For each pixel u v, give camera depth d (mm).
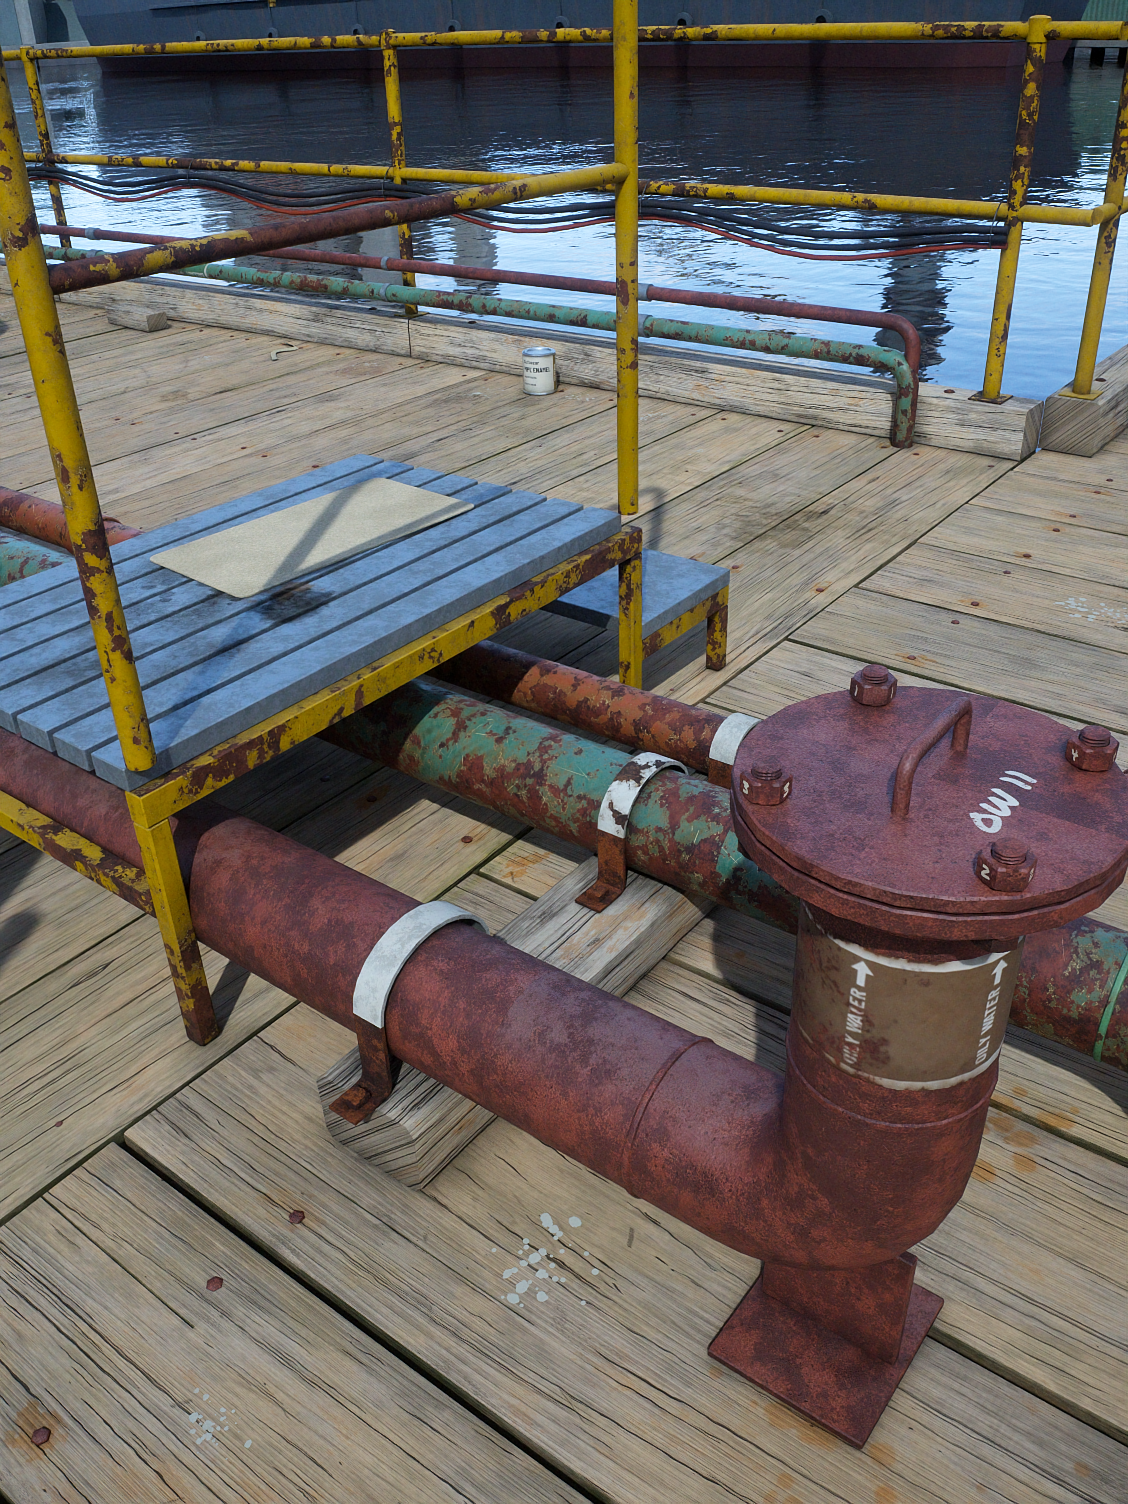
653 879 1641
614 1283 1233
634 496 1947
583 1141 1151
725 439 3623
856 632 2493
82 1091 1476
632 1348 1172
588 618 2153
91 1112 1447
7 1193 1347
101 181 5276
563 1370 1155
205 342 4940
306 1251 1276
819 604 2614
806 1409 1102
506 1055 1195
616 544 1948
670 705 1862
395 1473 1075
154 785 1365
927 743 802
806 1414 1103
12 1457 1091
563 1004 1207
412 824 1948
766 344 3622
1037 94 3018
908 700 938
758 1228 1046
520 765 1673
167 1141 1407
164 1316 1213
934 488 3217
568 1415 1116
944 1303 1202
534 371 4053
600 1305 1213
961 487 3219
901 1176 934
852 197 3402
